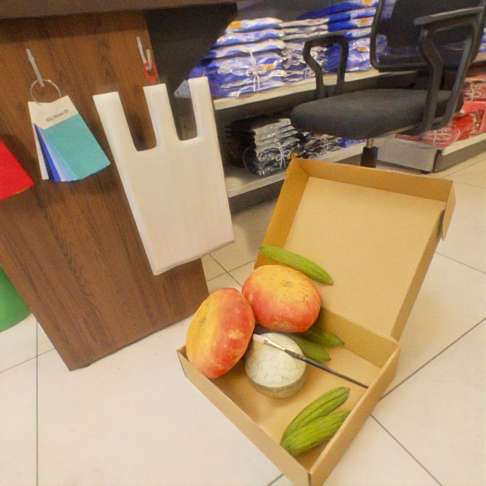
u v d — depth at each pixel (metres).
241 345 0.590
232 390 0.705
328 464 0.519
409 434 0.586
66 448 0.643
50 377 0.802
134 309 0.814
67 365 0.783
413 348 0.741
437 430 0.586
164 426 0.656
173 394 0.717
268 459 0.580
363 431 0.600
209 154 0.708
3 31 0.490
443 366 0.693
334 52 1.445
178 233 0.744
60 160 0.570
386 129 0.931
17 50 0.507
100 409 0.708
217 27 0.648
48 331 0.723
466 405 0.617
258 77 1.192
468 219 1.190
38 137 0.546
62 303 0.713
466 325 0.778
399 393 0.654
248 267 1.101
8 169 0.535
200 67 1.320
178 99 1.480
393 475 0.535
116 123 0.590
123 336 0.831
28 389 0.779
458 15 0.809
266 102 1.771
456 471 0.529
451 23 0.827
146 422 0.669
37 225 0.624
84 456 0.625
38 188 0.599
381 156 1.783
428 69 1.161
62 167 0.576
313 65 1.247
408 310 0.615
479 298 0.848
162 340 0.861
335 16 1.378
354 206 0.745
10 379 0.812
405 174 0.598
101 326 0.786
